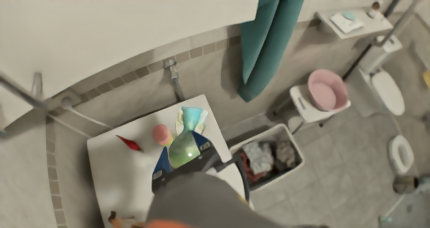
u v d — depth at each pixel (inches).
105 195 25.52
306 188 56.36
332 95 48.51
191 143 15.31
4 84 3.81
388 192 53.02
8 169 11.88
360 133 63.08
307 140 62.70
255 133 64.06
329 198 54.54
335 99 48.01
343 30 23.84
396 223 47.31
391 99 48.75
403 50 49.33
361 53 52.75
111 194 25.63
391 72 59.33
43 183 16.90
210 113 30.67
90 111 27.14
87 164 29.41
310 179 57.45
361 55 54.60
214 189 5.61
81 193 24.24
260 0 16.33
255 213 4.45
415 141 54.10
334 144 61.80
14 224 9.80
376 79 51.85
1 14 3.00
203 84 34.71
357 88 61.52
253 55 24.78
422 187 43.65
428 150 47.14
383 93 49.70
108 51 7.21
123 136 29.29
